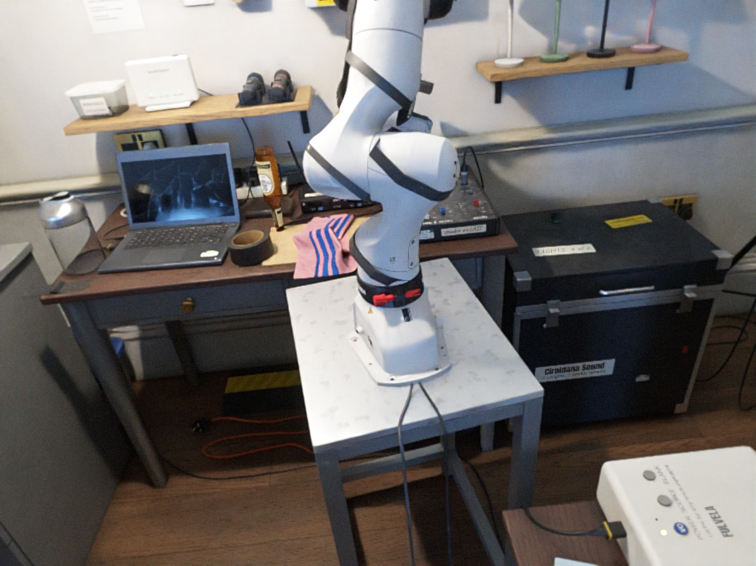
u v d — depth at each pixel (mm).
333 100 1670
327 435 833
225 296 1351
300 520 1568
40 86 1592
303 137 1724
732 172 1891
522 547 802
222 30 1546
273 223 1516
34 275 1427
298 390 1985
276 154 1748
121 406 1509
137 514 1634
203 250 1379
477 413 869
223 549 1512
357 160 817
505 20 1582
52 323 1482
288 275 1286
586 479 1601
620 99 1728
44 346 1436
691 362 1638
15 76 1573
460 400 871
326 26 1558
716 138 1820
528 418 902
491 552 1298
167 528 1584
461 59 1631
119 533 1584
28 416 1341
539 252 1546
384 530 1519
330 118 1698
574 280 1448
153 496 1685
